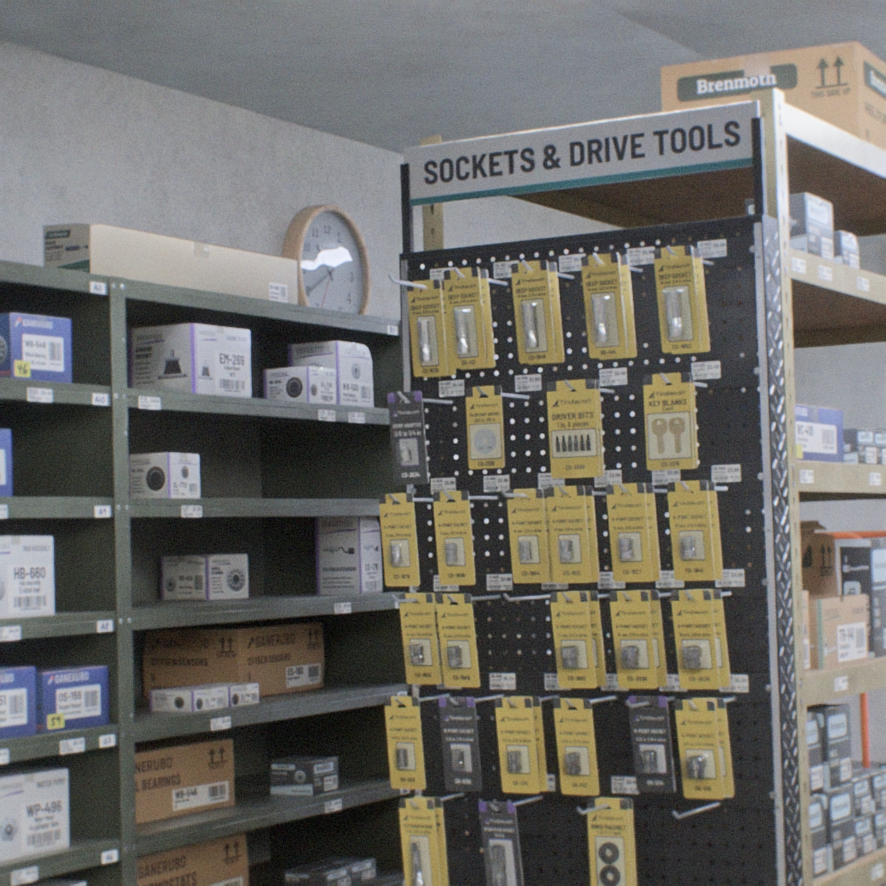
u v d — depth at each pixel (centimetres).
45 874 321.1
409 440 317.9
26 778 323.2
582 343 320.1
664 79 398.6
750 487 305.5
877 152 356.2
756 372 305.2
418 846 313.7
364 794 401.5
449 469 330.9
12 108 377.6
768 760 303.4
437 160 334.8
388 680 422.4
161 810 361.6
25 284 325.0
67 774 331.3
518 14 405.3
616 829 307.5
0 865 313.2
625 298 304.4
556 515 305.0
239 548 431.2
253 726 432.3
